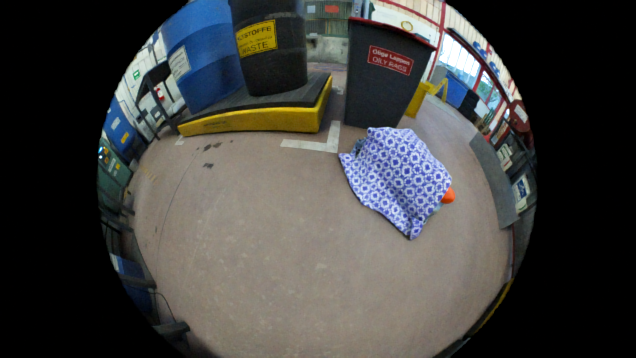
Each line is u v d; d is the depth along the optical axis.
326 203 0.394
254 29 0.195
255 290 0.246
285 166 0.469
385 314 0.194
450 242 0.282
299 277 0.279
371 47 0.243
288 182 0.433
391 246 0.315
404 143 0.295
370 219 0.364
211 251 0.290
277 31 0.235
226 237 0.324
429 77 1.721
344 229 0.351
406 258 0.288
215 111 0.493
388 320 0.178
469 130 1.015
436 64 1.259
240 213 0.370
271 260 0.301
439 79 1.413
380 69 0.313
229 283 0.243
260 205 0.388
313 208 0.386
